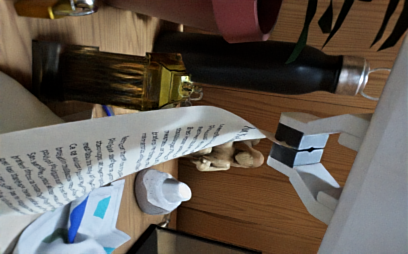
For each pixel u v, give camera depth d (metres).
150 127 0.152
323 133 0.143
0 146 0.128
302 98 0.531
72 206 0.334
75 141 0.143
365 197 0.116
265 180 0.620
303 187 0.148
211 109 0.153
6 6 0.230
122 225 0.468
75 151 0.151
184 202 0.705
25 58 0.254
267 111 0.558
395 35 0.323
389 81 0.109
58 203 0.214
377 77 0.484
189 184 0.679
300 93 0.414
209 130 0.171
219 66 0.412
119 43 0.363
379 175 0.112
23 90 0.234
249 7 0.241
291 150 0.154
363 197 0.117
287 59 0.389
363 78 0.383
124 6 0.310
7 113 0.222
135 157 0.177
